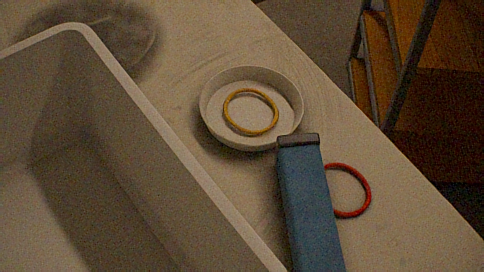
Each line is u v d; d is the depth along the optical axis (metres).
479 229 1.545
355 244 0.503
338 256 0.453
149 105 0.429
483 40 1.303
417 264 0.494
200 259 0.448
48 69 0.488
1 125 0.491
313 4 2.063
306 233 0.465
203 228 0.417
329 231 0.466
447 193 1.588
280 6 2.046
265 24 0.664
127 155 0.494
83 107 0.534
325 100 0.600
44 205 0.506
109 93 0.471
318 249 0.457
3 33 0.638
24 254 0.476
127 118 0.458
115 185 0.523
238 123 0.573
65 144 0.546
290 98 0.592
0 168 0.519
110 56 0.457
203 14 0.669
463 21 1.339
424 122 1.430
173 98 0.591
